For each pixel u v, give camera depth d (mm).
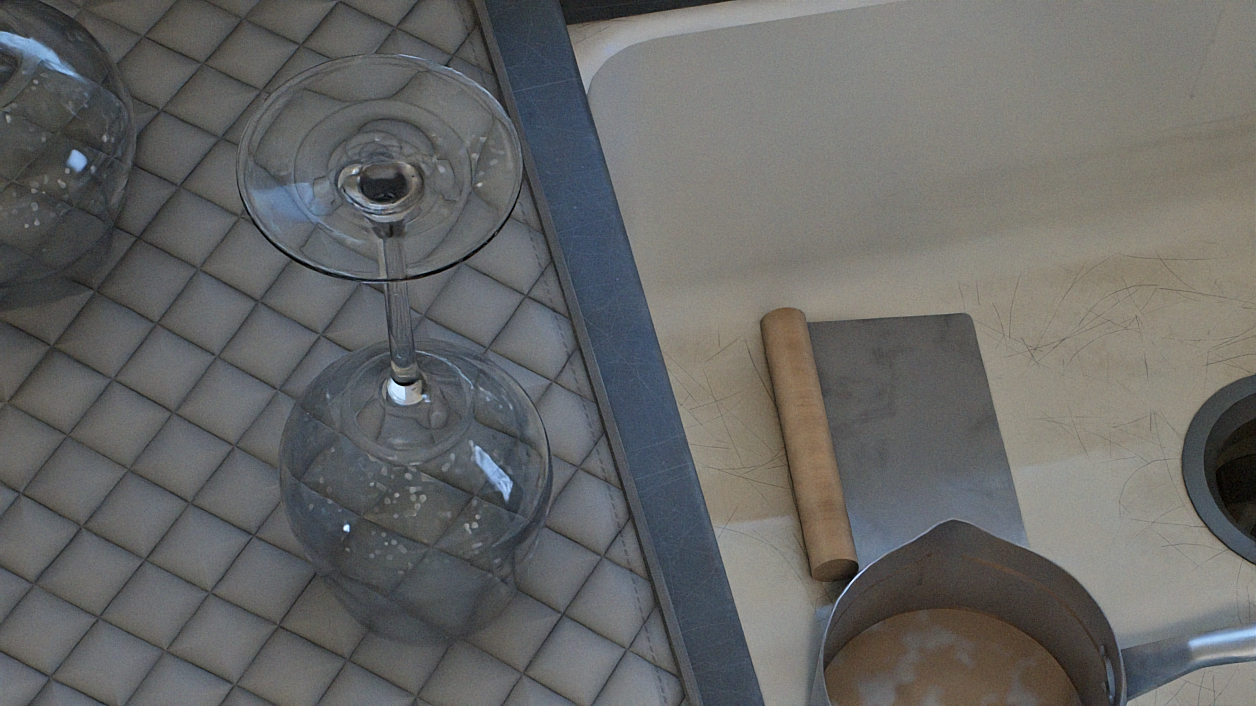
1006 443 1240
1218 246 1305
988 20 1114
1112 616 1202
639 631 880
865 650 1175
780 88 1116
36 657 854
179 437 898
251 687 857
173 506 885
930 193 1221
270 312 925
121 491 886
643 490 914
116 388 905
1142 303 1287
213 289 928
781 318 1233
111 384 905
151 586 870
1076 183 1248
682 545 905
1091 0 1121
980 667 1177
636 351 941
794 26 1081
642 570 891
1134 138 1226
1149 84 1190
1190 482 1239
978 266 1276
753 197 1184
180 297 925
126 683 853
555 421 915
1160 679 1102
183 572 874
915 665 1174
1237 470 1314
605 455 911
